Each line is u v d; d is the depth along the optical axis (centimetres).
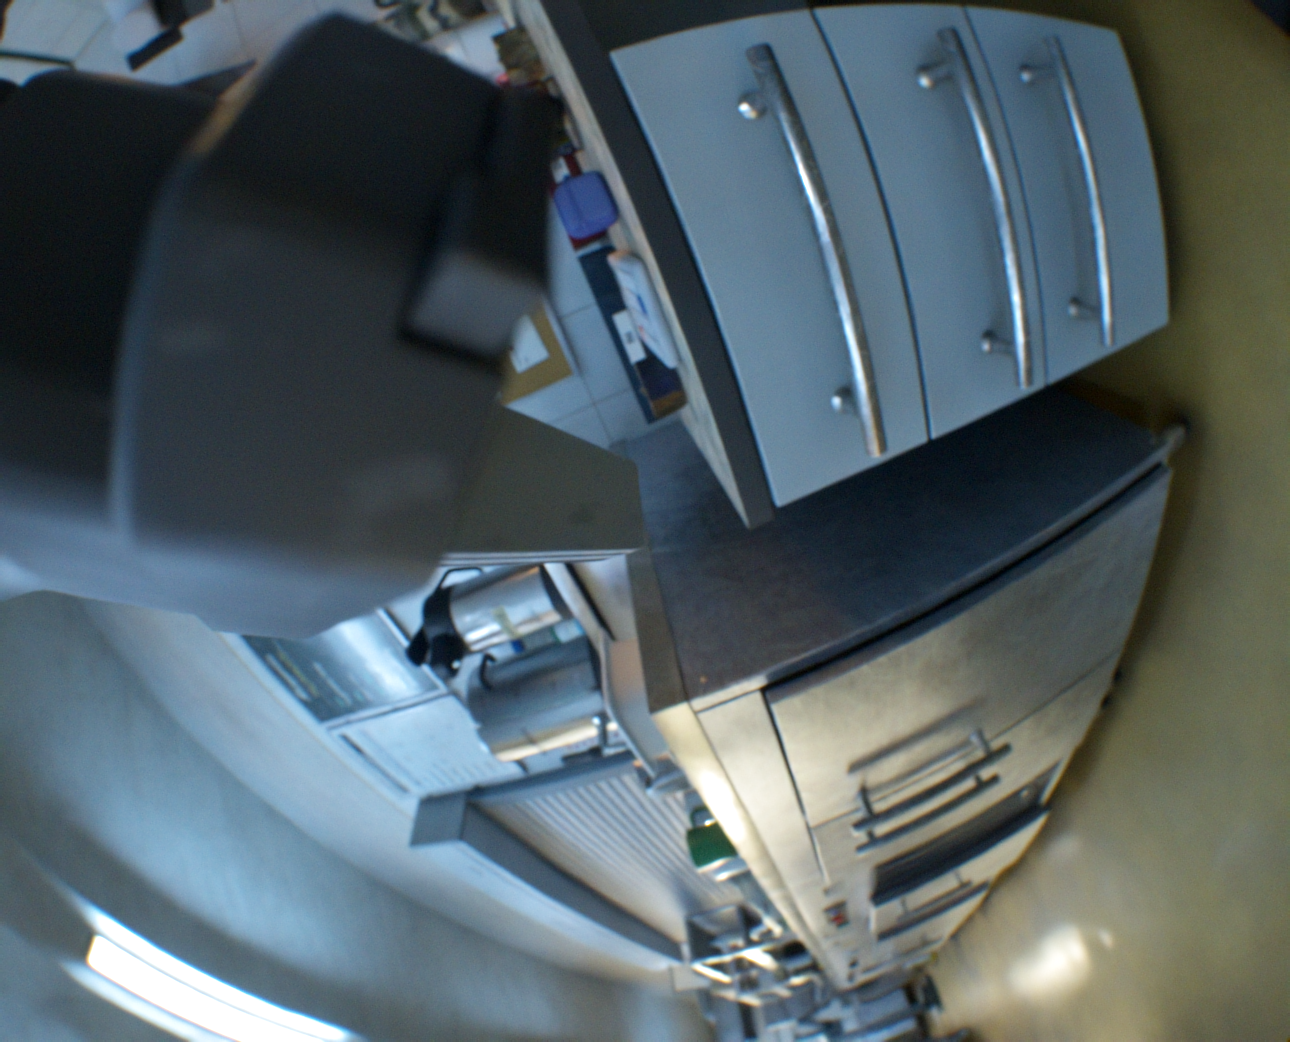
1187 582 48.1
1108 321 31.0
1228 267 25.9
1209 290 30.8
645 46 25.2
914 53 25.2
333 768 160.1
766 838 61.2
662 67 26.1
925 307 35.1
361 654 131.0
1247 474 32.2
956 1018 213.3
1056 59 20.3
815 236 28.2
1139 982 38.8
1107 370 57.7
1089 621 46.9
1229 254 24.9
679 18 63.9
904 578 45.8
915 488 56.5
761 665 44.9
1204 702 43.2
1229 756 34.5
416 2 43.5
